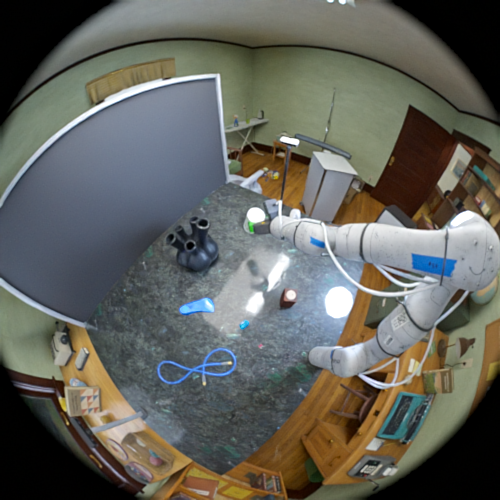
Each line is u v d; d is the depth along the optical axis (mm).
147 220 794
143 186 670
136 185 631
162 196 811
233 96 2133
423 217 1147
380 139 1758
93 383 374
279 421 375
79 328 574
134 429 270
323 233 302
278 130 2865
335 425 623
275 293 733
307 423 752
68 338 462
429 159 1200
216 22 490
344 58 1008
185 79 456
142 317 638
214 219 1011
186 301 705
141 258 841
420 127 1001
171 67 965
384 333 203
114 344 524
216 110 755
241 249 878
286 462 441
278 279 774
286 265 818
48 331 434
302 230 336
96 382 389
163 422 325
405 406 246
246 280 773
